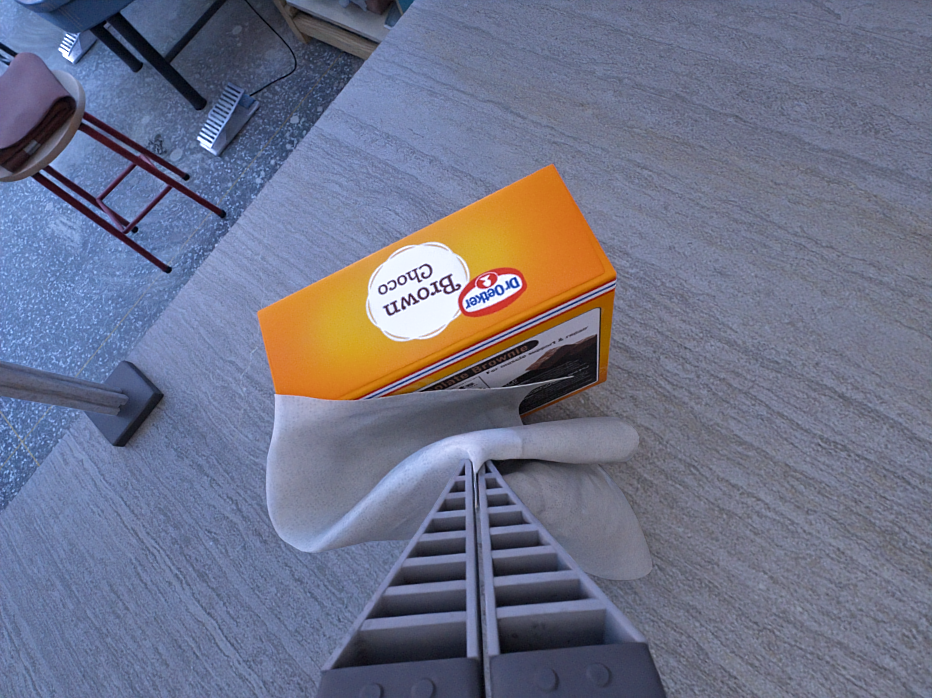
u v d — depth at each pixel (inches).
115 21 55.82
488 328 7.48
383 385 7.76
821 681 10.74
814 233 13.54
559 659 3.85
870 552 11.18
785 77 15.11
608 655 3.84
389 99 19.03
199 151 65.87
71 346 61.28
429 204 17.10
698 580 11.86
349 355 7.95
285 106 64.19
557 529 8.13
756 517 11.94
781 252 13.61
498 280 7.66
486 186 16.72
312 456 8.60
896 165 13.52
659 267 14.37
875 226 13.19
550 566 5.04
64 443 18.11
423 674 3.85
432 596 4.67
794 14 15.67
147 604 15.36
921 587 10.77
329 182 18.56
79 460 17.70
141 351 18.47
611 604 4.28
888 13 14.87
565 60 17.43
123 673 14.89
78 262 65.50
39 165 44.08
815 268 13.27
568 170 16.09
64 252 66.81
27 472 57.13
